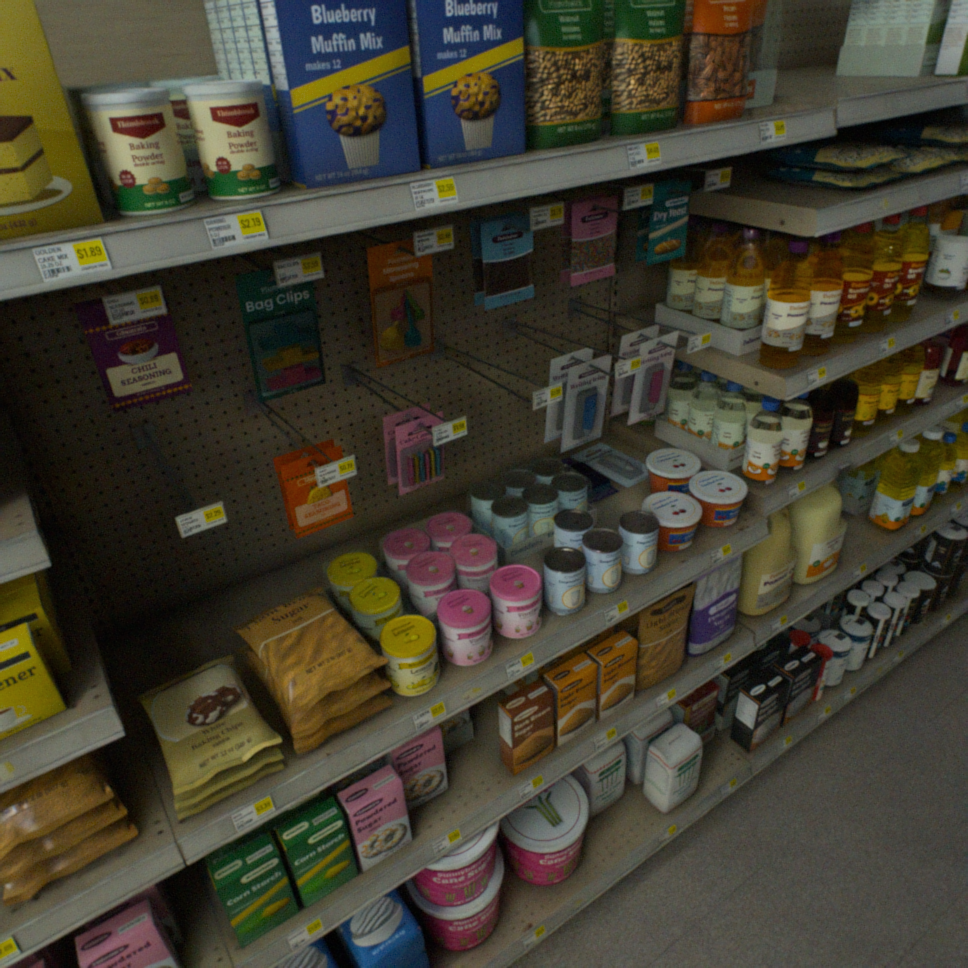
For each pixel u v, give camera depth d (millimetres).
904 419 1771
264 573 1469
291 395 1339
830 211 1236
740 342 1463
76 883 939
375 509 1559
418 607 1300
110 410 1173
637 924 1676
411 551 1336
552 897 1590
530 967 1612
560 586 1278
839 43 1755
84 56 967
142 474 1245
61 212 649
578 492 1475
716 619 1592
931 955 1589
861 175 1315
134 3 973
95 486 1210
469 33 785
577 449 1815
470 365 1540
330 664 1068
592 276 1279
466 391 1563
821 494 1702
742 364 1448
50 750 836
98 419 1168
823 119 1125
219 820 1006
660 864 1791
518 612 1235
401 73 761
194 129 710
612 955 1624
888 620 2056
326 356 1381
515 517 1408
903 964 1577
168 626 1345
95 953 999
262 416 1324
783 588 1709
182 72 1035
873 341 1505
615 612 1339
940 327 1628
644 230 1338
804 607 1763
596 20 884
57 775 927
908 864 1758
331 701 1083
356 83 741
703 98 1017
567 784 1635
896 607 2073
